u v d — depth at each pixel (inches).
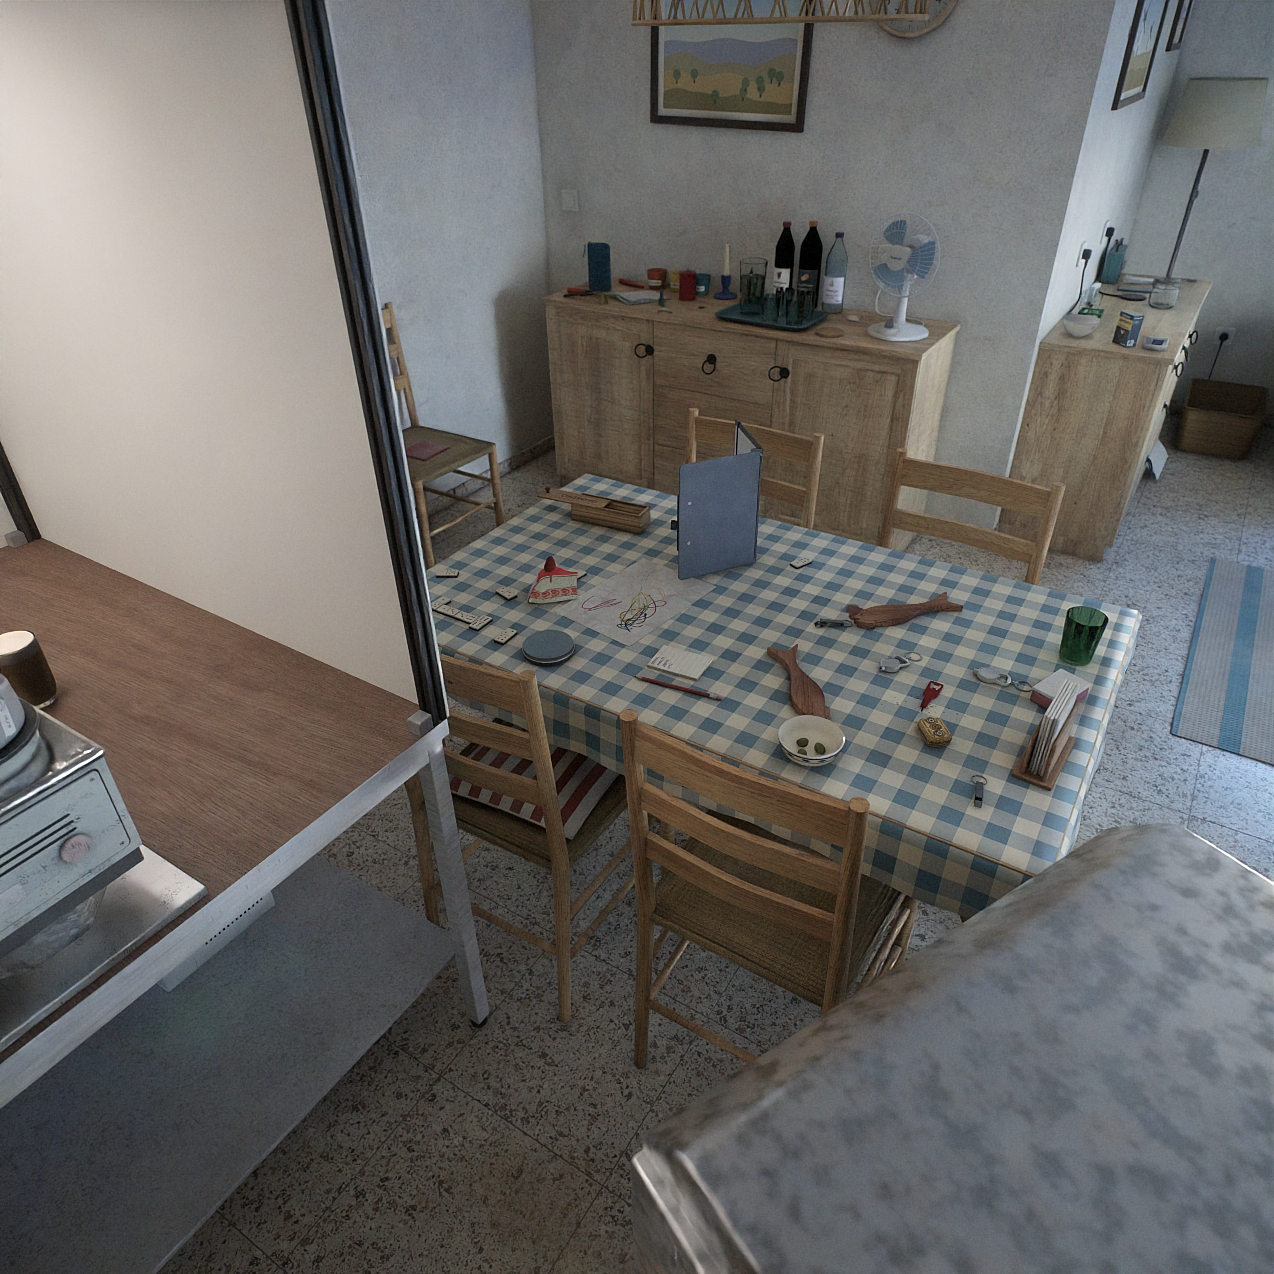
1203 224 175.45
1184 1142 30.62
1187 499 158.51
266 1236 63.65
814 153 131.52
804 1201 29.21
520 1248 62.72
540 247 162.05
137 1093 62.96
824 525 140.75
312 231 44.73
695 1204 30.60
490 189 147.71
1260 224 170.97
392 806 98.54
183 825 51.49
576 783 73.28
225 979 70.37
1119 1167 29.98
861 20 46.10
